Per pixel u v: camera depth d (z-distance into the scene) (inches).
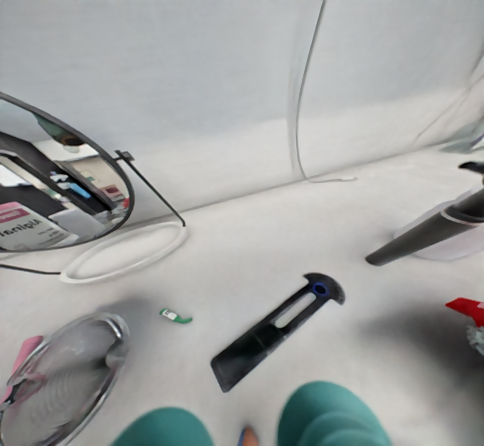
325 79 7.34
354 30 6.23
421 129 12.42
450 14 6.80
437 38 7.41
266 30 5.49
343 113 9.09
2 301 7.43
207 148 8.27
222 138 8.09
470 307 3.51
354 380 4.05
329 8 5.53
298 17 5.48
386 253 5.42
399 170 12.09
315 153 10.97
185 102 6.42
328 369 4.27
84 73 5.02
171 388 4.38
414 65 8.11
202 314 5.79
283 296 5.92
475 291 5.23
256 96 7.03
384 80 8.26
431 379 3.90
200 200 11.20
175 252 8.43
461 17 7.02
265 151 9.55
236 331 5.24
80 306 6.69
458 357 4.12
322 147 10.72
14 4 3.84
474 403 3.55
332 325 5.02
